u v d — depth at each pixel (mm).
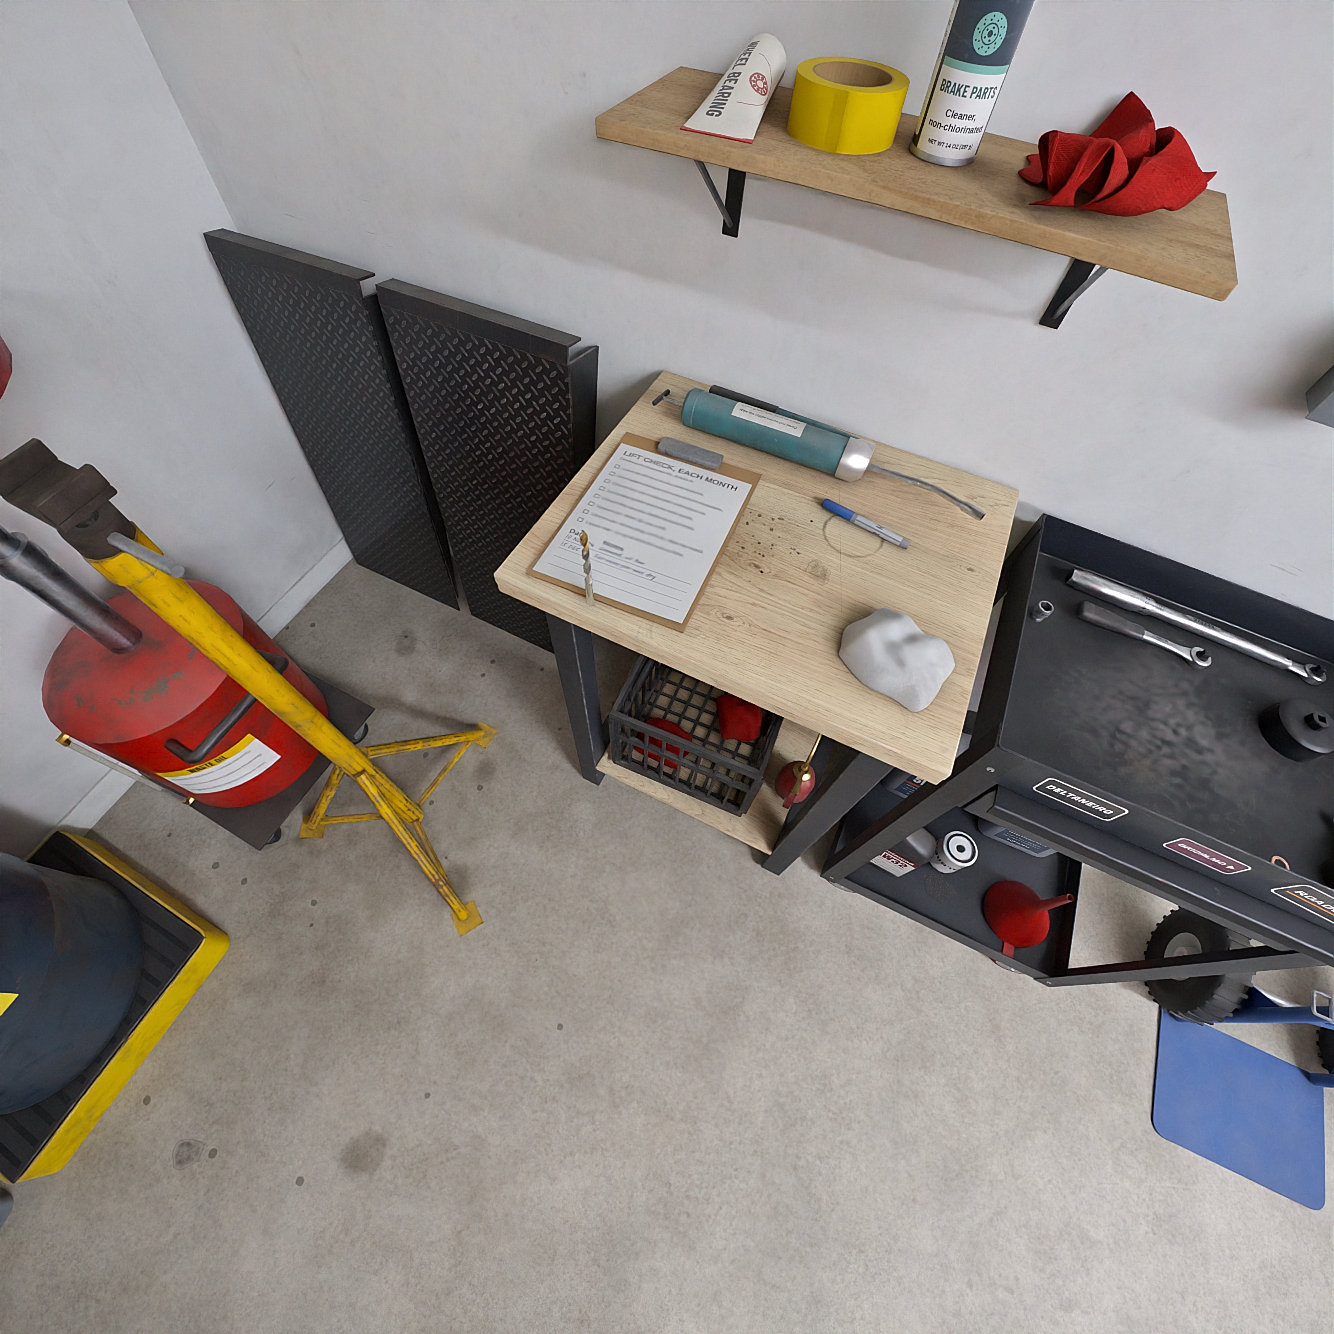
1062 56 548
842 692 716
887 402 907
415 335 1098
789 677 725
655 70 706
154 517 1330
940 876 1346
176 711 1069
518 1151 1179
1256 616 848
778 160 554
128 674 1064
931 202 527
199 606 699
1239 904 683
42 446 541
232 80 961
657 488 875
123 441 1209
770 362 943
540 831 1512
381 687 1704
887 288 784
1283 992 1361
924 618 776
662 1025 1303
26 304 980
